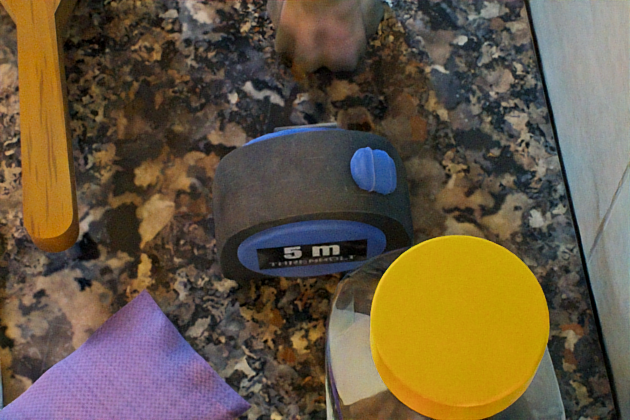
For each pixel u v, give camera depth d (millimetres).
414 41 633
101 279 599
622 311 552
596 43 533
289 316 593
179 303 595
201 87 627
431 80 627
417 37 634
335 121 621
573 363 585
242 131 620
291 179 541
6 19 639
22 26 598
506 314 373
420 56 631
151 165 615
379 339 372
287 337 590
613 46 510
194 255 602
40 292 598
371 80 627
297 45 616
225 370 586
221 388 569
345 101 624
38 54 594
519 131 619
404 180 573
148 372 563
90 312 595
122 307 595
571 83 581
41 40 596
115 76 629
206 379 567
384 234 561
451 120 621
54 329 592
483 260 378
